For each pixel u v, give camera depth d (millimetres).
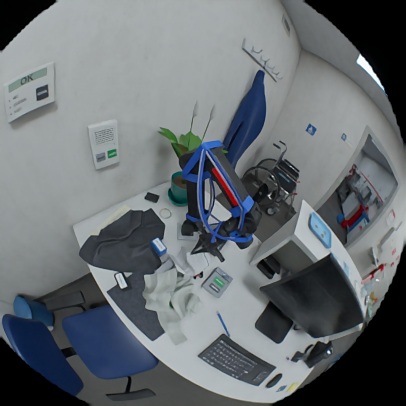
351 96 486
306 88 1066
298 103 1298
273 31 375
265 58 574
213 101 662
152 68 357
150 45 280
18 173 245
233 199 381
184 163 411
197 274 493
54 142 307
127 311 376
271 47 520
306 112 1269
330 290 169
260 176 2349
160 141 634
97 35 160
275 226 1768
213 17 246
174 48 330
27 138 223
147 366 324
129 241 578
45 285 591
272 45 504
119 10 114
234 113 868
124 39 219
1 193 203
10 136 166
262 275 554
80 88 261
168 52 334
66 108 272
